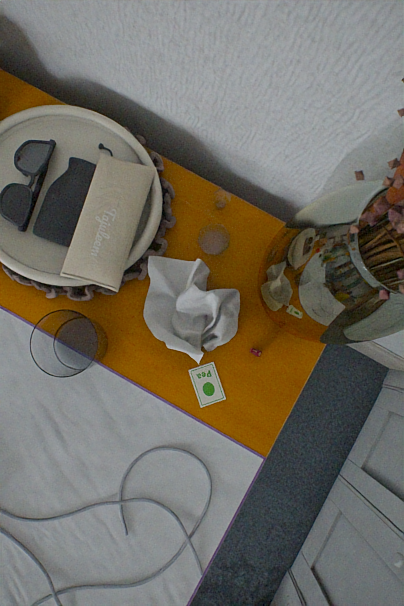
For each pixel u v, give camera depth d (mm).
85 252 476
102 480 523
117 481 523
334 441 1244
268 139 451
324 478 1233
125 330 543
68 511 519
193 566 513
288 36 306
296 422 1249
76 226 504
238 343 541
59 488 522
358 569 935
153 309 531
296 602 1077
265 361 539
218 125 479
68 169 511
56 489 522
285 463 1237
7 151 526
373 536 931
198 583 511
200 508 520
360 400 1256
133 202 486
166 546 515
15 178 523
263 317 545
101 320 544
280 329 543
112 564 513
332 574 1014
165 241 534
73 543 516
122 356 539
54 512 519
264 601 1199
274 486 1230
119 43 430
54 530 517
